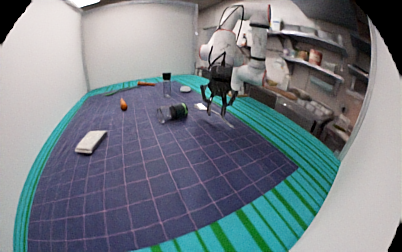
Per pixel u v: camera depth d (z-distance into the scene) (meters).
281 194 0.267
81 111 0.626
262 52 0.566
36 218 0.136
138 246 0.176
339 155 0.365
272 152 0.389
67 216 0.181
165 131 0.452
